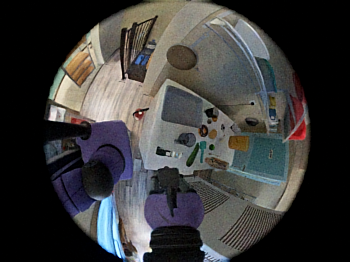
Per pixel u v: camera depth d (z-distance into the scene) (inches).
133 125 46.76
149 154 19.08
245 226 5.38
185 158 24.11
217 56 14.45
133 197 45.48
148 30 21.42
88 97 29.01
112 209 23.76
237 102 32.73
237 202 16.88
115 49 29.90
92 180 3.86
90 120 27.38
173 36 11.58
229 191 53.35
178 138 22.73
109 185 5.39
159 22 16.26
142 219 46.69
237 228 6.04
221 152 33.65
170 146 21.68
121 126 12.28
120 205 39.24
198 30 7.93
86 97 28.05
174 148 22.25
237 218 9.53
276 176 17.82
